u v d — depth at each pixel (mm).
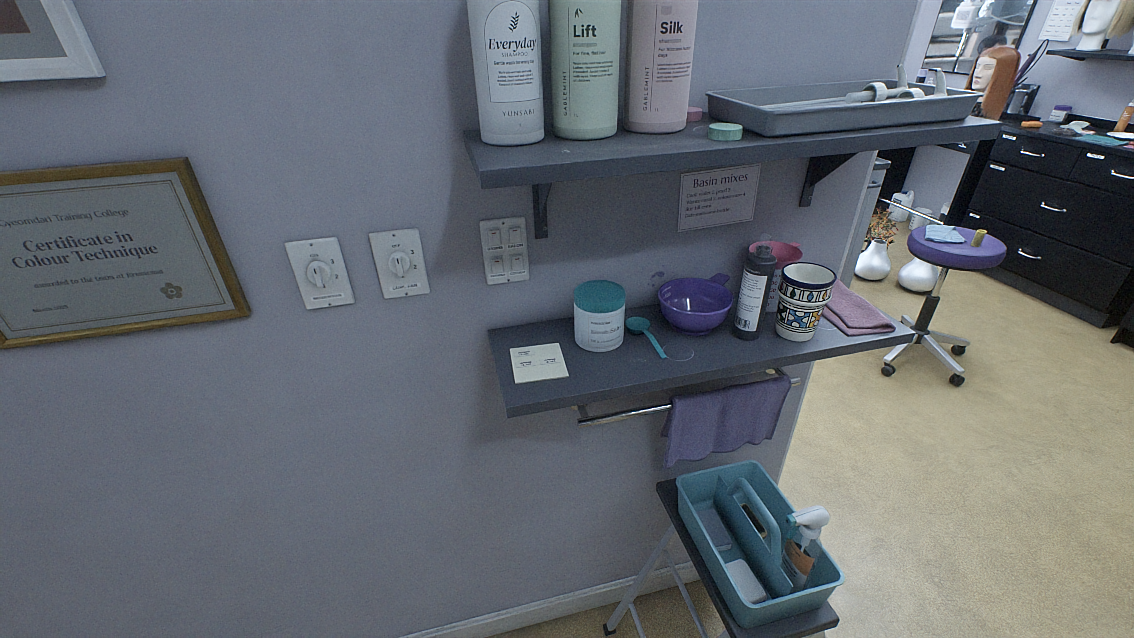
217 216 722
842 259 1050
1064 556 1595
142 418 853
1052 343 2551
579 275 916
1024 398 2214
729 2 741
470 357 950
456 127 738
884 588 1523
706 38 759
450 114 727
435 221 802
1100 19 2522
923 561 1592
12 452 828
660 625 1449
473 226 821
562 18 601
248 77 648
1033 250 2840
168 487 936
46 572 967
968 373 2368
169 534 992
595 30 601
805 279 876
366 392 934
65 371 782
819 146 650
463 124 738
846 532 1684
